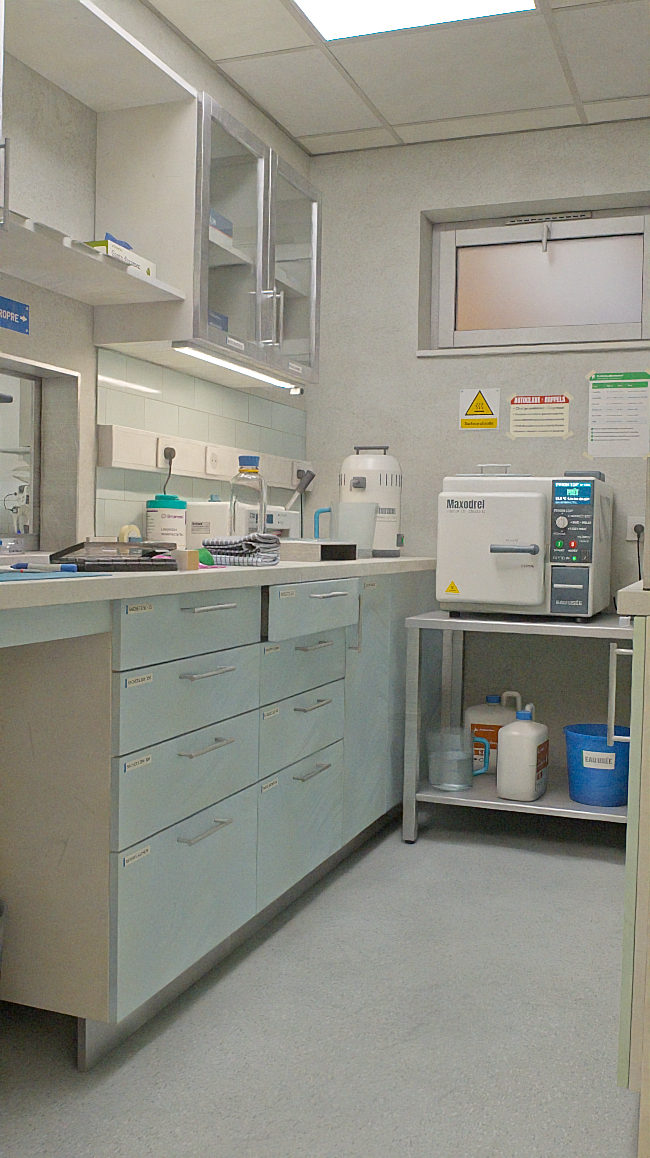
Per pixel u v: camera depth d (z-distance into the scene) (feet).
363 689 10.191
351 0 9.489
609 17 9.678
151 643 6.379
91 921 6.170
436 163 12.911
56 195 8.478
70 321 8.723
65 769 6.205
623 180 12.125
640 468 12.147
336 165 13.376
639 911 5.451
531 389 12.571
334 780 9.502
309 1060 6.421
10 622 5.205
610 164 12.172
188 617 6.811
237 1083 6.130
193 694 6.908
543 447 12.539
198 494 10.896
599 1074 6.302
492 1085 6.159
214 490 11.233
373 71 10.968
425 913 8.997
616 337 12.676
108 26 7.398
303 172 13.310
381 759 10.808
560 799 10.904
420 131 12.592
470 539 10.764
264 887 8.098
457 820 11.987
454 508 10.816
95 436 9.128
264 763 8.024
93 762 6.134
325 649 9.180
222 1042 6.628
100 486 9.186
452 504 10.821
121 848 6.126
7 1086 6.027
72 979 6.229
